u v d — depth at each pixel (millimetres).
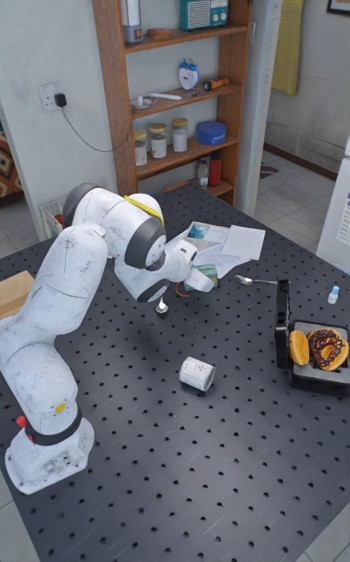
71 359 1212
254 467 959
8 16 1642
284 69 3562
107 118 2161
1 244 3115
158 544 846
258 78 2354
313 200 3477
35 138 1987
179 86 2319
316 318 1308
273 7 2128
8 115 1852
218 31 2007
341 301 1363
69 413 879
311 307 1346
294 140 3910
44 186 2162
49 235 2309
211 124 2456
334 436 1010
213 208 1820
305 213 3327
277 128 4014
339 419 1044
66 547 846
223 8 2028
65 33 1803
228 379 1145
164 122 2398
